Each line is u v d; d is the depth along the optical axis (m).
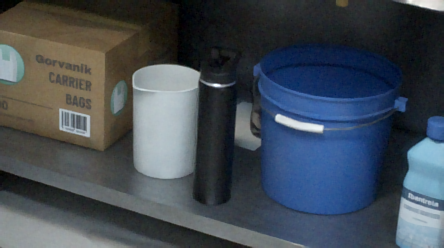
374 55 2.243
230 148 2.128
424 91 2.466
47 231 2.370
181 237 2.381
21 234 2.352
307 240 2.067
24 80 2.352
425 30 2.414
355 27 2.485
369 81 2.260
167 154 2.225
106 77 2.278
